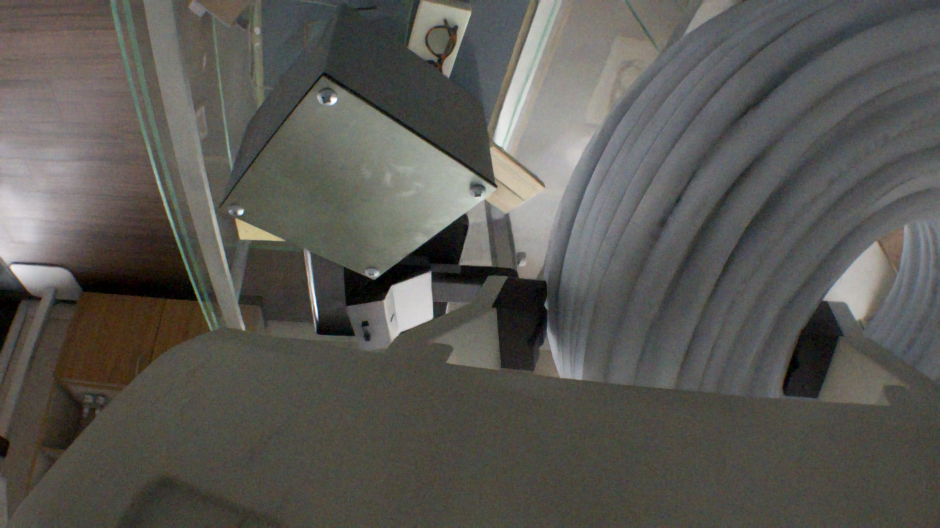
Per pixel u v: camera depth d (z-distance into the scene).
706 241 0.085
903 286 0.133
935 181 0.079
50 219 1.737
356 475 0.065
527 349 0.120
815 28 0.071
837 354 0.093
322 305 0.669
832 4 0.074
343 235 0.400
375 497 0.062
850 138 0.074
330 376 0.085
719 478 0.058
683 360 0.095
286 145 0.319
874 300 1.968
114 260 2.001
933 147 0.075
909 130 0.074
